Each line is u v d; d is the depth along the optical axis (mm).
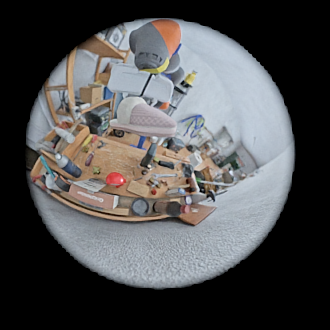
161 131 137
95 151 297
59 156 72
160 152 1883
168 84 139
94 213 139
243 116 1078
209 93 1204
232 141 3000
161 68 97
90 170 231
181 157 706
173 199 385
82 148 250
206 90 1153
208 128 2235
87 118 741
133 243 79
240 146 2928
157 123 127
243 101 651
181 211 177
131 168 371
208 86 1043
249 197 131
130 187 282
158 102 624
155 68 95
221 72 492
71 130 187
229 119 1737
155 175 416
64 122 157
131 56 484
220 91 1047
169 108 1726
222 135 3792
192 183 456
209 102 1427
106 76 456
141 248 65
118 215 207
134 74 95
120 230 132
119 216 197
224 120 1829
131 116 129
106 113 835
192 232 121
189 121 2063
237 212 102
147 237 120
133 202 283
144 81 118
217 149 3691
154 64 82
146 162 355
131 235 116
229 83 603
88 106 368
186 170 594
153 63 79
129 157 407
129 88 116
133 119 130
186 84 954
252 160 1931
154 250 61
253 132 976
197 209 312
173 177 487
